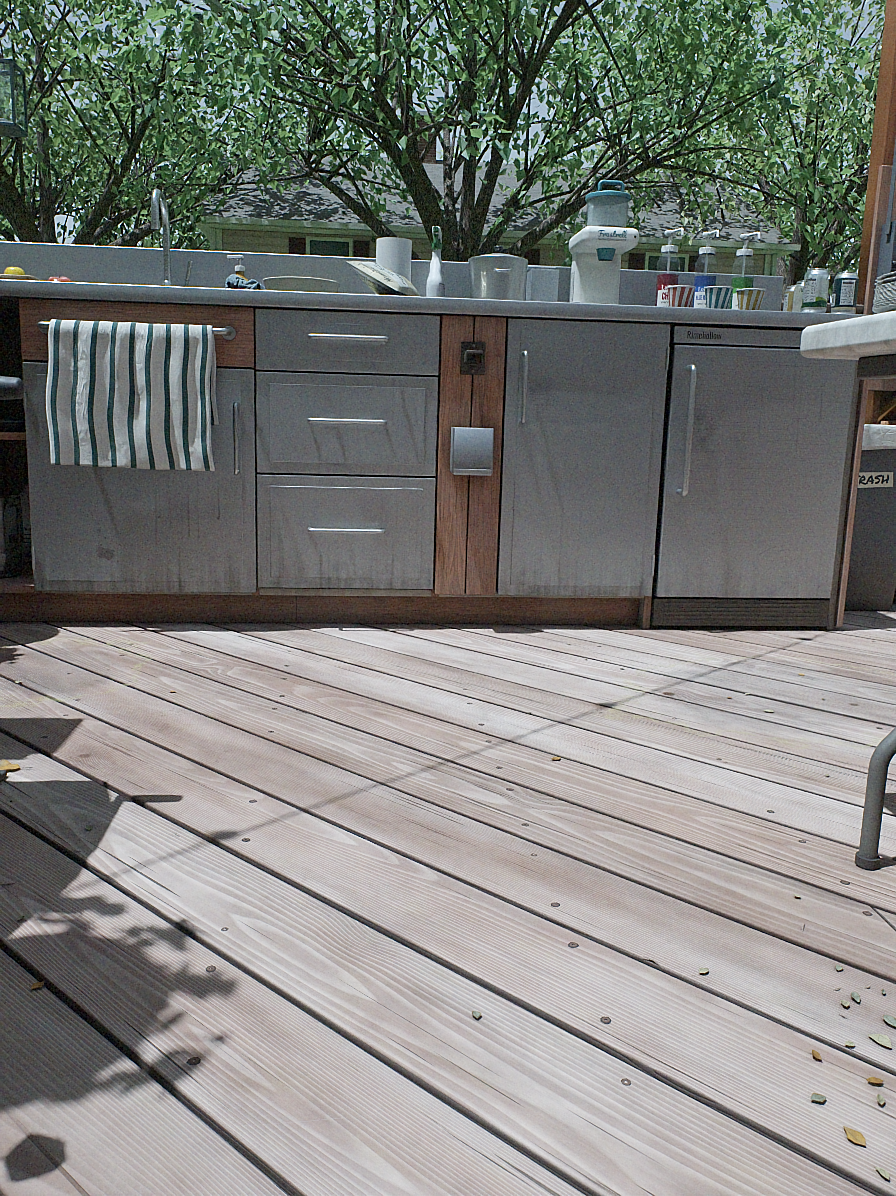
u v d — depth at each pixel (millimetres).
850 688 2218
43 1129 808
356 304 2493
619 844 1378
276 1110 838
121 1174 763
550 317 2553
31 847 1317
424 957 1078
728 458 2686
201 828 1391
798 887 1266
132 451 2459
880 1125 842
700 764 1703
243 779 1576
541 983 1037
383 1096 859
